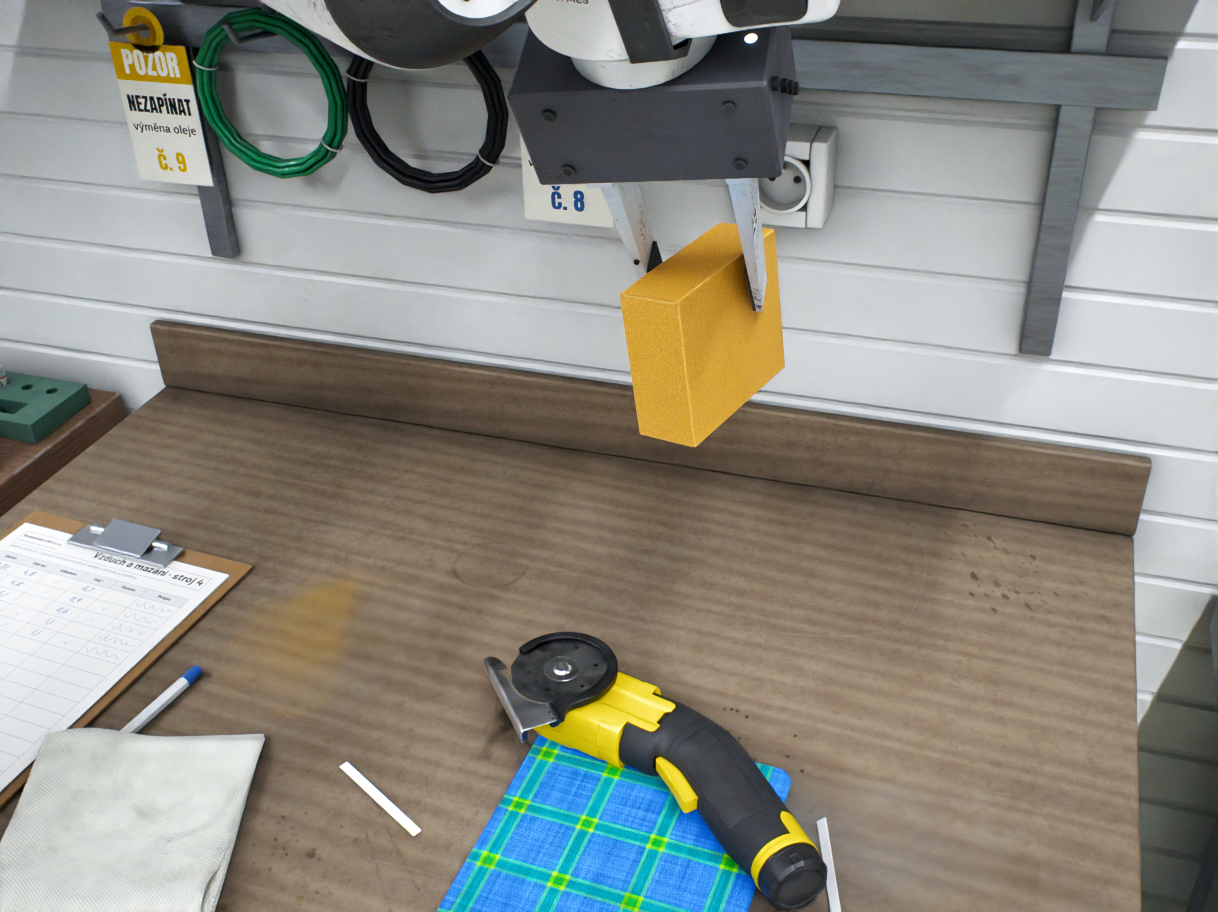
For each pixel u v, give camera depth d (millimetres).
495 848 779
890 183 960
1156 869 1228
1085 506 1029
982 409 1033
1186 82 859
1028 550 1020
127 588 1004
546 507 1090
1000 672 901
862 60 900
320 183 1124
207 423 1226
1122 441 1012
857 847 774
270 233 1170
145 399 1335
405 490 1118
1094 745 840
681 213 1028
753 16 472
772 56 511
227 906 750
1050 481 1027
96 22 1111
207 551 1050
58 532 1071
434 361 1171
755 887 749
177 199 1186
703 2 467
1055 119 899
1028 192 931
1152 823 1200
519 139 1040
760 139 526
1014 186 932
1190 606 1067
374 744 858
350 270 1163
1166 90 866
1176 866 1218
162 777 829
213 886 754
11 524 1091
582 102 526
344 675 917
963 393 1031
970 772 822
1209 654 1085
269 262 1188
